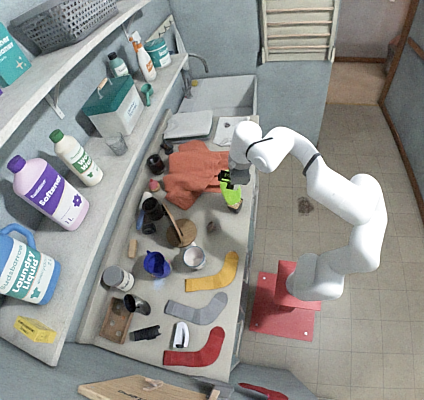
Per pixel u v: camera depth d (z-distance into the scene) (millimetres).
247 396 614
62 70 454
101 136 881
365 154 2193
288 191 2153
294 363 1398
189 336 847
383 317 1407
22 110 378
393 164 2056
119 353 852
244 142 576
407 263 1555
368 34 2759
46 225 683
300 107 1999
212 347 804
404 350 1252
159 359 816
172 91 1636
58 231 658
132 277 1009
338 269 644
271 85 1878
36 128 658
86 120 873
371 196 487
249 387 613
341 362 1328
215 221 1104
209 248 1036
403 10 2336
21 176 472
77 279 555
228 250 1012
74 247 613
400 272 1536
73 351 675
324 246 1800
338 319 1484
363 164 2134
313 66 1645
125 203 1164
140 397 402
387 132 2287
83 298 894
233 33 1563
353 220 499
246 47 1639
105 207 668
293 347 1457
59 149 592
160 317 909
